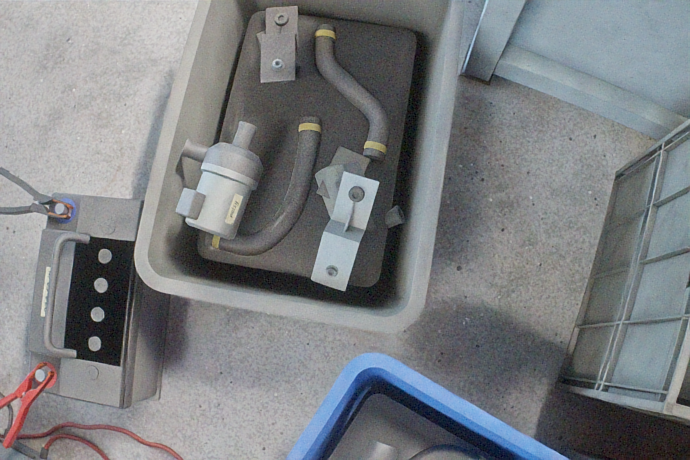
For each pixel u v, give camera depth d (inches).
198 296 32.34
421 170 35.69
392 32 37.95
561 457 29.74
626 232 37.17
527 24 36.71
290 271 35.92
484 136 42.97
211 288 32.40
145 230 32.98
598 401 39.25
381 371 32.43
